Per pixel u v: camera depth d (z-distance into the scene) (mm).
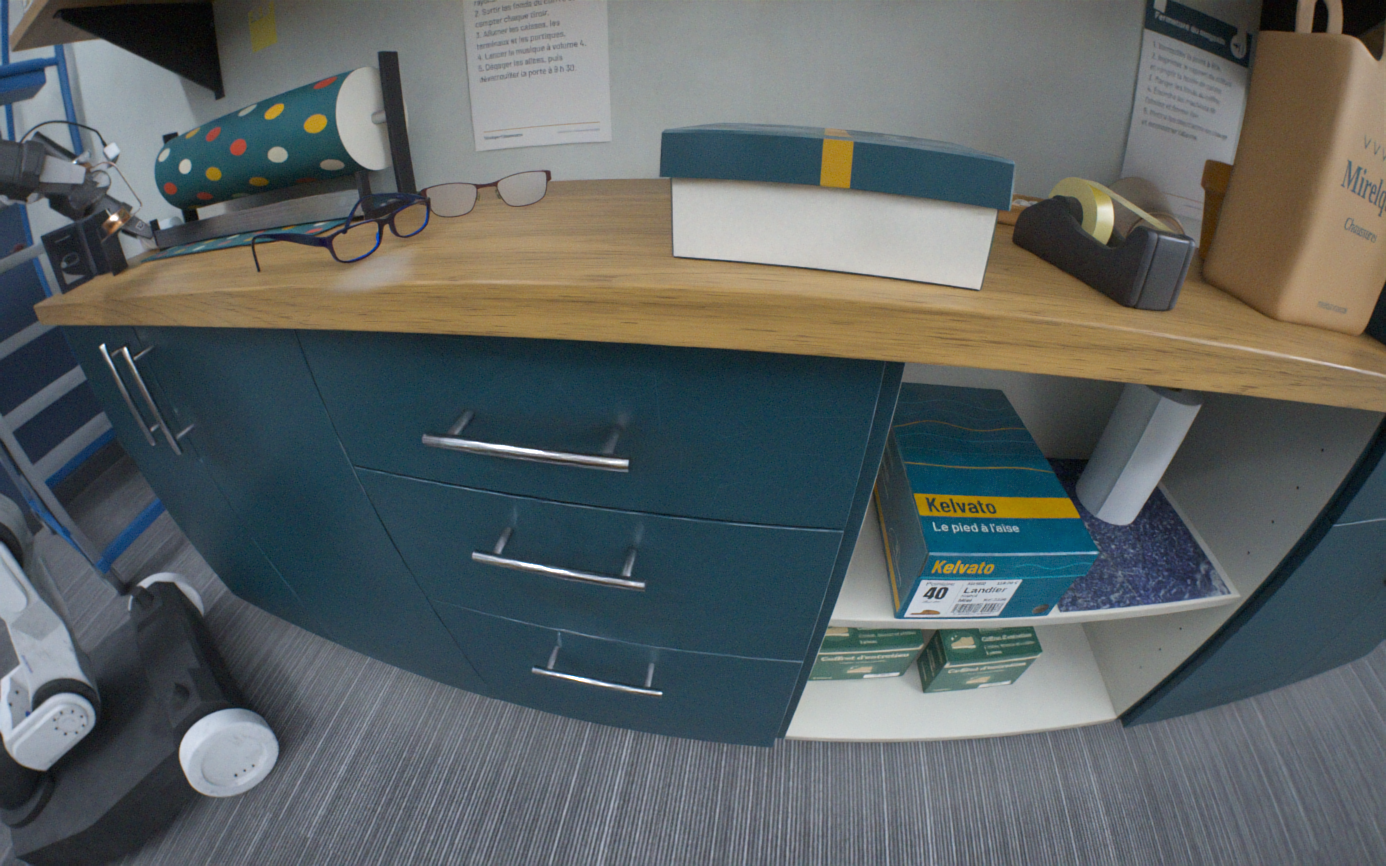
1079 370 251
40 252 556
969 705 715
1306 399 225
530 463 396
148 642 595
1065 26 432
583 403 354
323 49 545
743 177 261
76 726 350
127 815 341
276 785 580
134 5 347
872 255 271
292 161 471
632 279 269
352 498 476
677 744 785
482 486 422
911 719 708
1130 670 637
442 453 407
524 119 592
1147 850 469
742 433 349
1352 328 262
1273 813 409
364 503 476
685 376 330
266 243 449
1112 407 678
